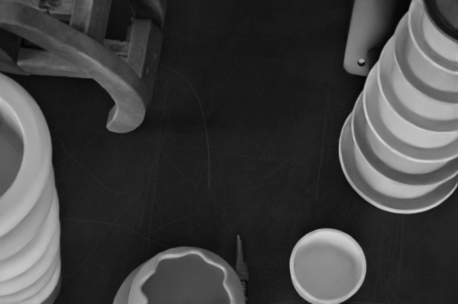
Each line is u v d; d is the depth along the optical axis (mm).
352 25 945
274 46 991
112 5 997
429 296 921
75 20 768
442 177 900
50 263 771
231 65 985
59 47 752
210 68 983
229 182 948
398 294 922
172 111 967
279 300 917
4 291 761
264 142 961
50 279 810
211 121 966
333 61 987
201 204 941
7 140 693
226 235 933
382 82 822
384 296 921
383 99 847
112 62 791
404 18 788
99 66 780
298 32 995
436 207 947
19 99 648
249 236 933
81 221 932
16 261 718
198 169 951
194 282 669
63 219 932
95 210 935
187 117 966
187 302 669
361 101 917
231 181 948
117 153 952
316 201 945
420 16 752
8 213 626
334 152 960
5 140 694
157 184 945
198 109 969
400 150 855
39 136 641
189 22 994
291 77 982
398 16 938
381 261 930
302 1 1004
